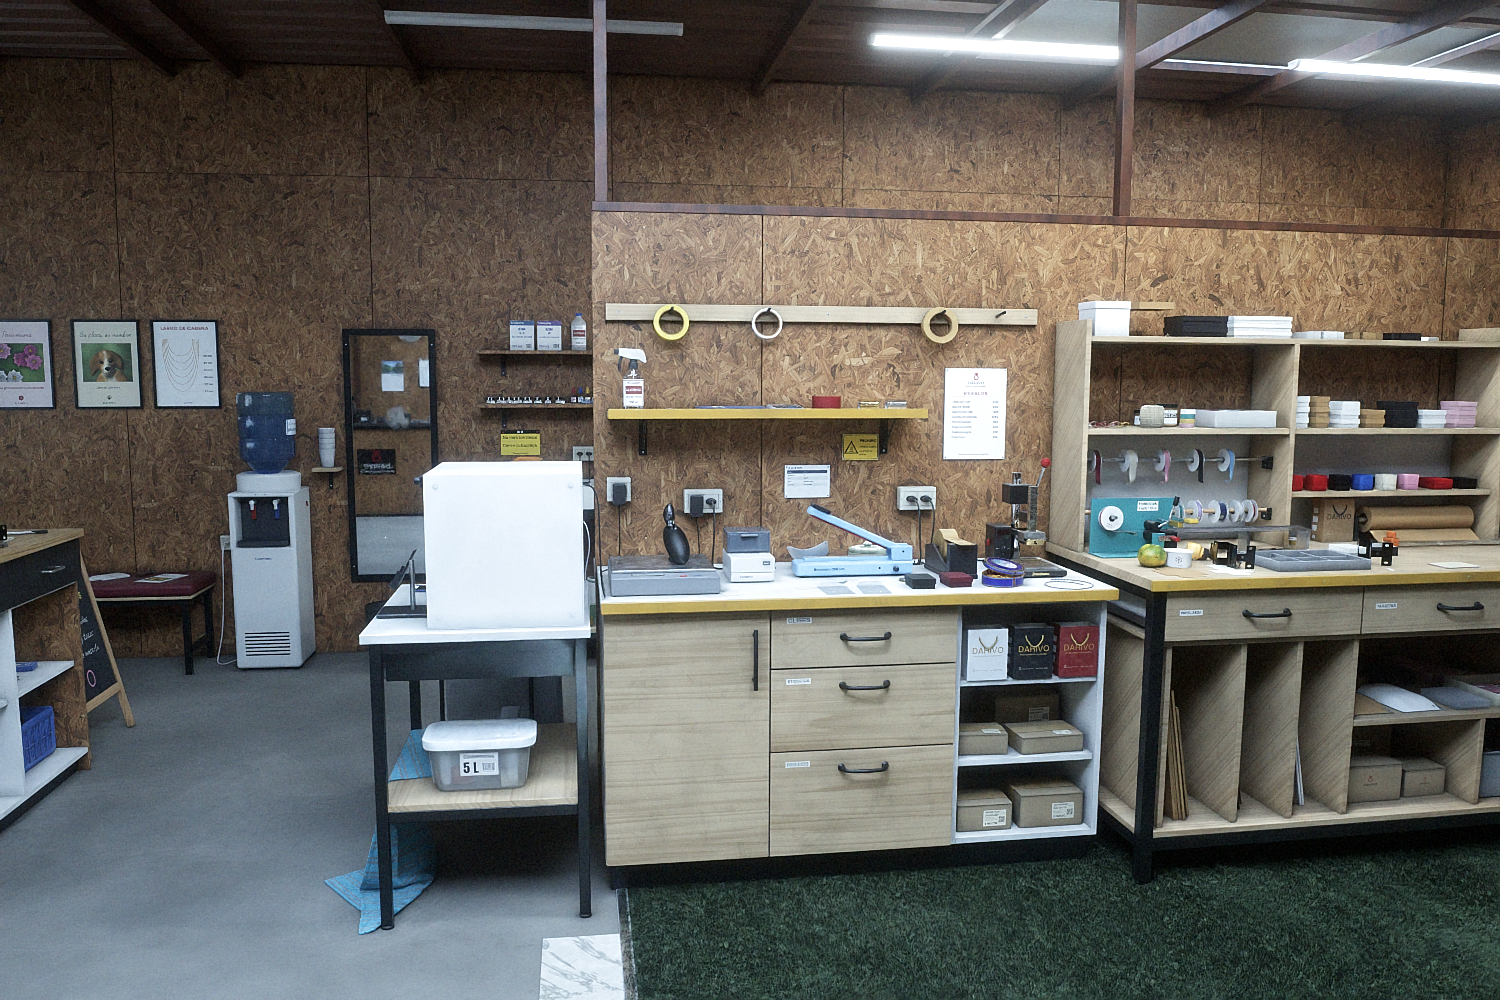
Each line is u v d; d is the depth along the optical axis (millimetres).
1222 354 3769
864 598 3072
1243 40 5207
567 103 5679
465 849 3422
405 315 5685
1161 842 3180
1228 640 3153
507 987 2647
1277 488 3659
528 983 2666
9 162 5323
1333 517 3736
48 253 5398
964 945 2850
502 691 3734
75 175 5375
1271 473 3690
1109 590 3178
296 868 3275
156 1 4334
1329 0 4444
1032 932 2906
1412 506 3788
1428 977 2669
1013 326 3649
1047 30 5105
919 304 3594
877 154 5943
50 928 2889
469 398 5780
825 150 5901
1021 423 3692
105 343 5483
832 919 2989
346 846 3433
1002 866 3308
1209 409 3786
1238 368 3784
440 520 2834
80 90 5333
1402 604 3202
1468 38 5092
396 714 4775
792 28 4709
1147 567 3251
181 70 5390
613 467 3511
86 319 5449
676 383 3509
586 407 5676
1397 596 3196
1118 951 2816
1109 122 6111
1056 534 3685
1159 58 5041
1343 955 2778
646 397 3501
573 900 3094
